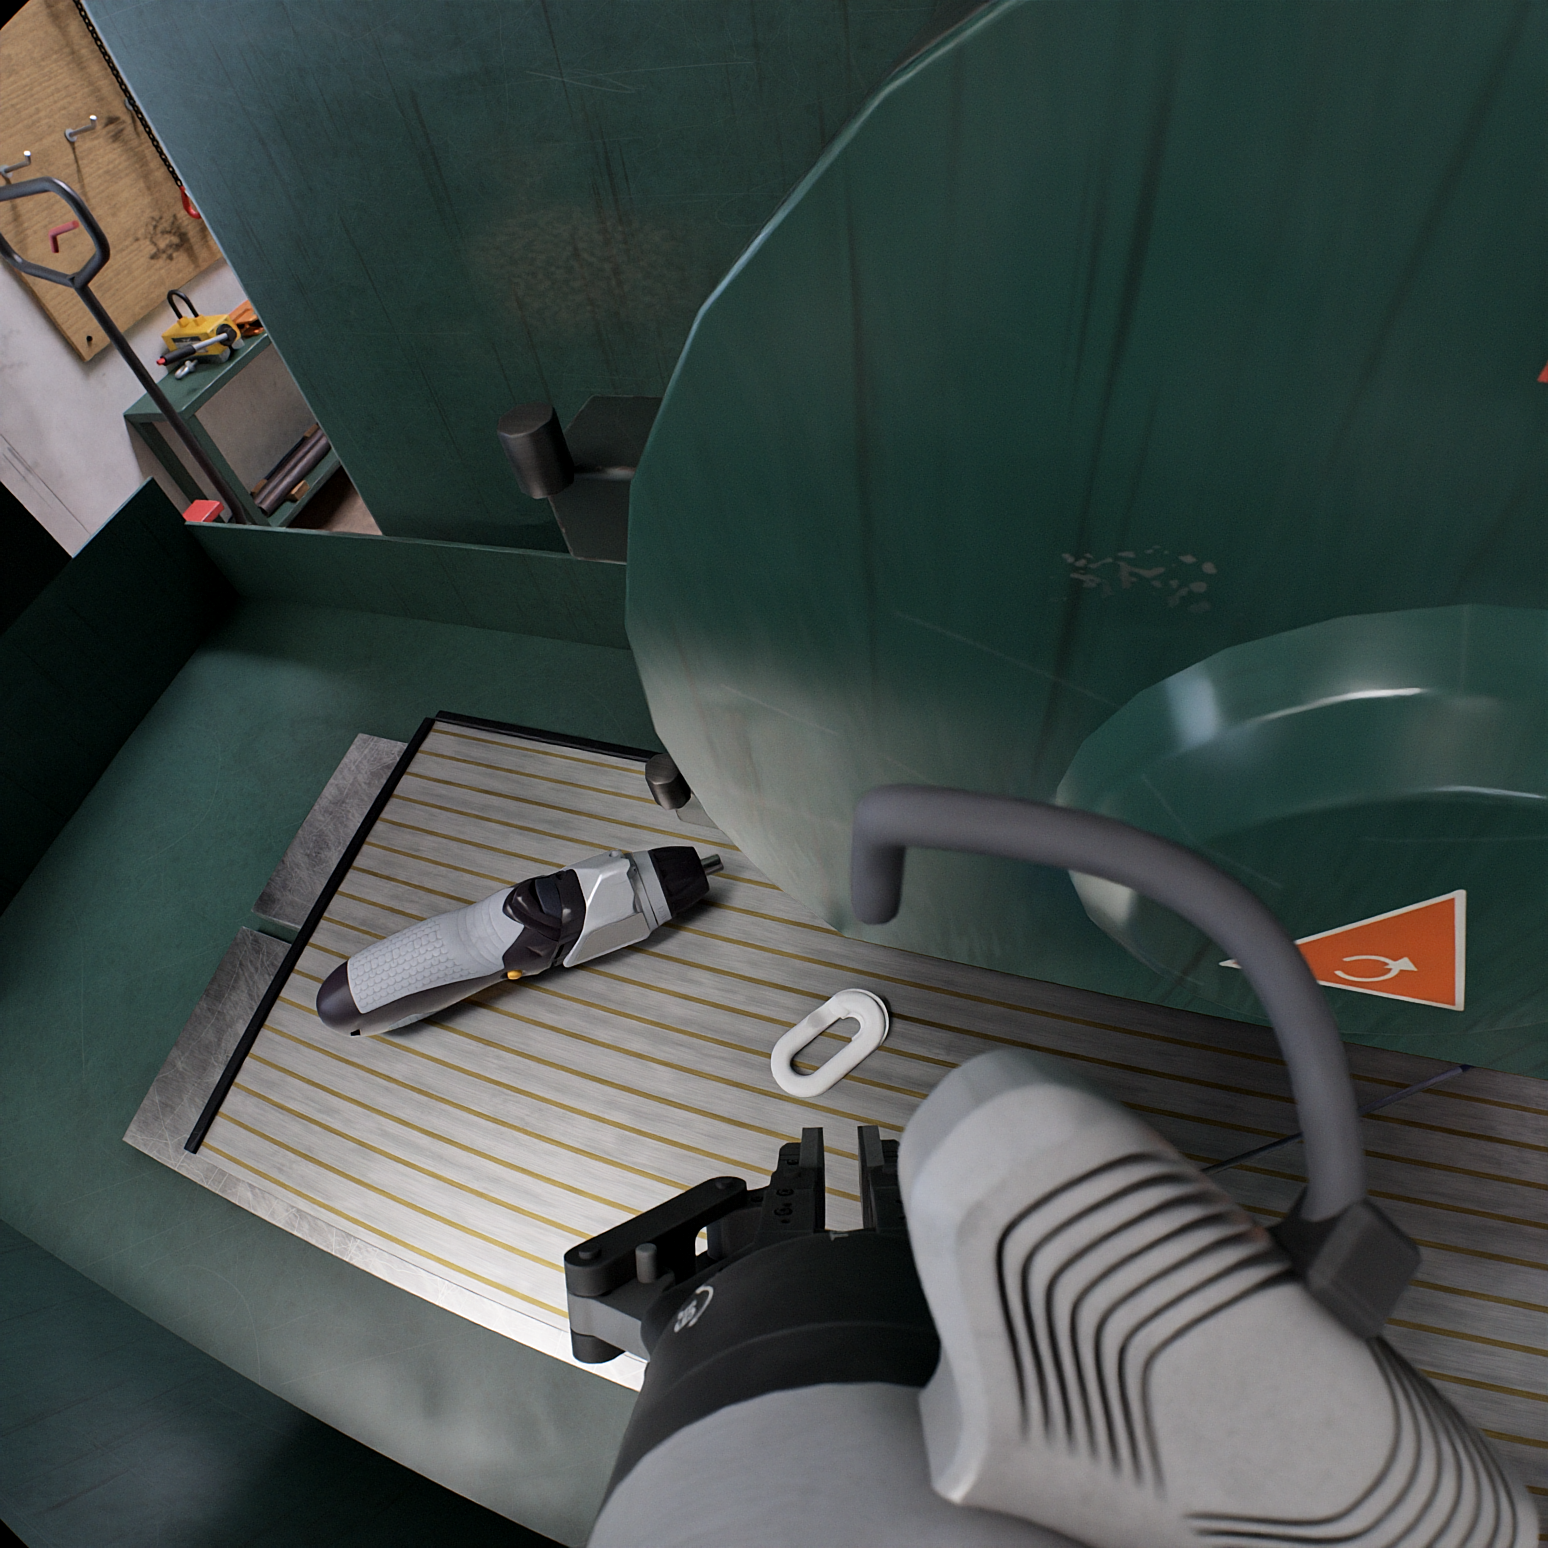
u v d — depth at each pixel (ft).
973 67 0.323
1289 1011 0.267
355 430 2.449
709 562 0.645
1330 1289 0.248
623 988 1.519
